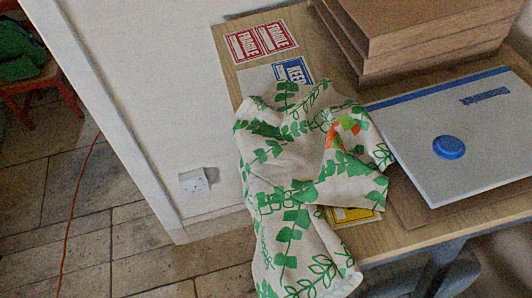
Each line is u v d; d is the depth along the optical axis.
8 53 1.782
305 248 0.520
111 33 0.880
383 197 0.555
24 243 1.662
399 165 0.585
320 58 0.768
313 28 0.831
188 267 1.506
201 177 1.259
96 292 1.488
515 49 0.768
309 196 0.555
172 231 1.490
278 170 0.598
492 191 0.541
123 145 1.108
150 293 1.460
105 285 1.501
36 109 2.198
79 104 2.180
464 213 0.532
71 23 0.842
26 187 1.853
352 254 0.515
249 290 1.422
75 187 1.817
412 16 0.616
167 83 1.012
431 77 0.699
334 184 0.562
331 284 0.493
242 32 0.849
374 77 0.679
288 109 0.679
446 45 0.658
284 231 0.541
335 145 0.569
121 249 1.589
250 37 0.835
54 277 1.548
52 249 1.627
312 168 0.592
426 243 0.520
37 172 1.903
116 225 1.663
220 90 1.070
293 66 0.760
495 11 0.626
